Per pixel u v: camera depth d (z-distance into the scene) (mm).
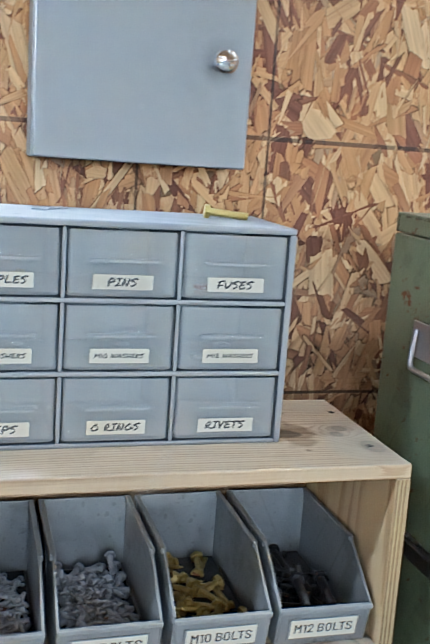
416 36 1367
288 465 1018
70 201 1272
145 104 1182
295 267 1392
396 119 1387
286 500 1296
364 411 1482
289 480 1011
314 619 1072
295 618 1066
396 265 1263
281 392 1082
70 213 1035
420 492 1191
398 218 1259
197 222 1038
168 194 1310
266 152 1338
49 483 931
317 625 1077
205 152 1219
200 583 1180
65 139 1163
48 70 1139
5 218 946
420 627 1150
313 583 1213
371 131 1379
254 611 1048
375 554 1103
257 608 1093
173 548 1261
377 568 1098
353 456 1065
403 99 1383
